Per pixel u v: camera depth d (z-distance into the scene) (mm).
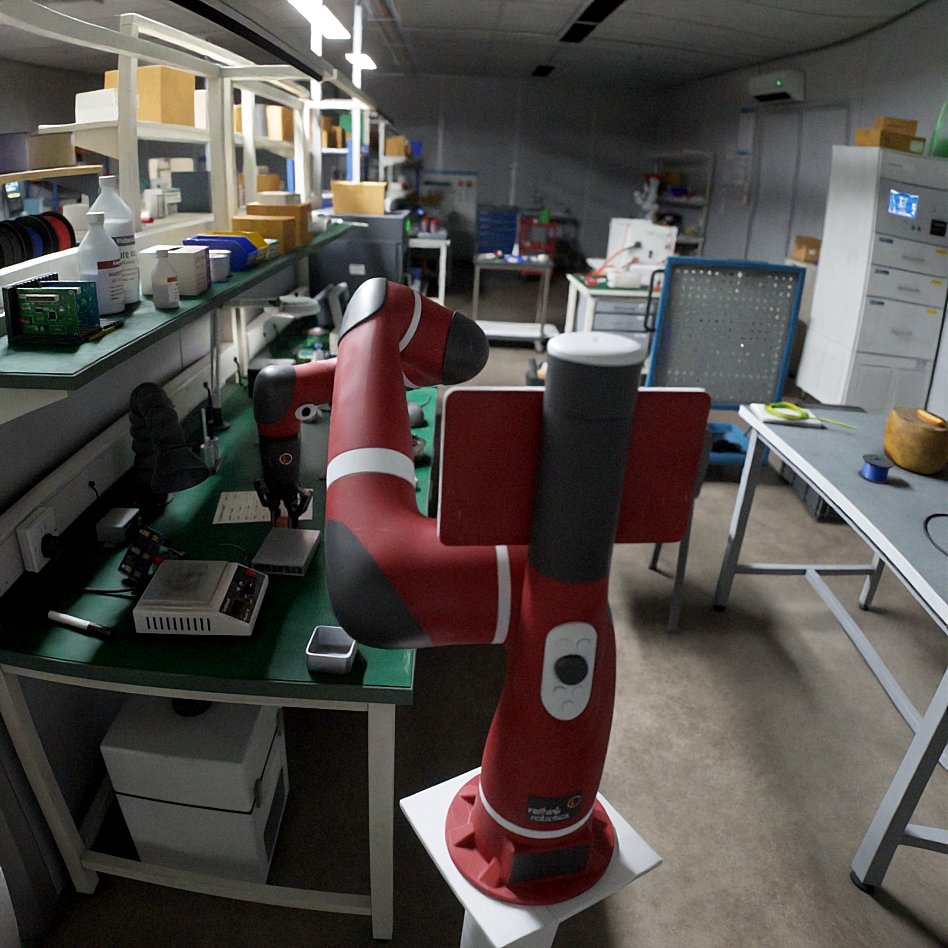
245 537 1376
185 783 1256
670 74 9021
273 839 1474
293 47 1492
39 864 1202
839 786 1663
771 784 1705
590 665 649
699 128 9202
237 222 2041
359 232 3449
